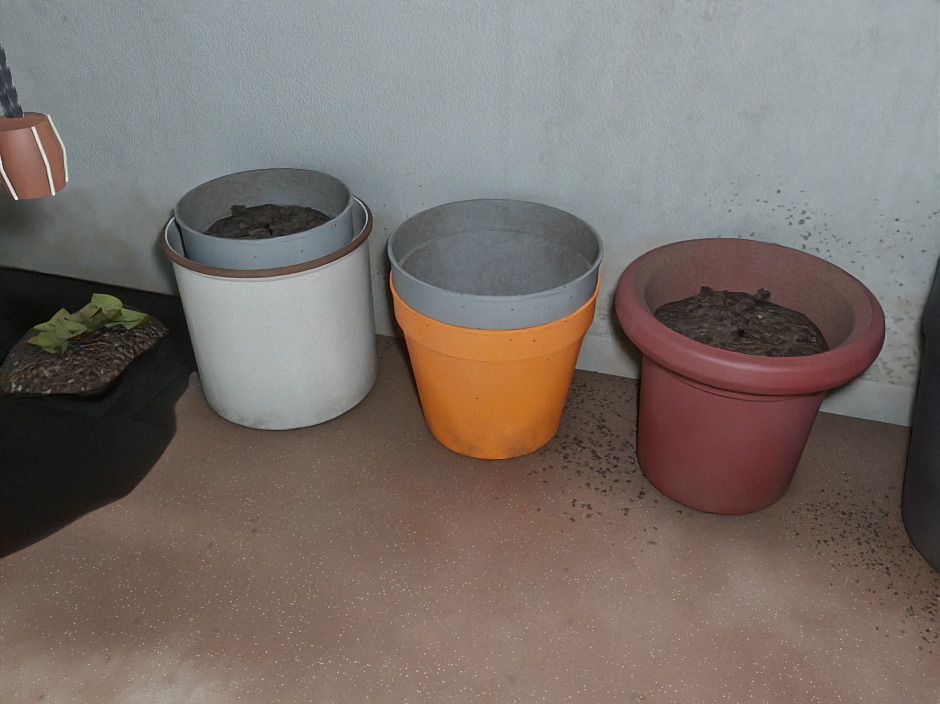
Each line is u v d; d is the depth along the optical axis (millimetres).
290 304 480
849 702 374
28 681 384
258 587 428
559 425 535
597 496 482
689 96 463
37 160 292
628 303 430
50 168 297
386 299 604
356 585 429
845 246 483
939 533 422
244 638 403
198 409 549
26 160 290
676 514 470
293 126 548
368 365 551
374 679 384
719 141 471
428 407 505
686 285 489
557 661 392
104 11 544
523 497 482
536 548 450
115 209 634
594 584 429
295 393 515
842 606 418
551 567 439
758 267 483
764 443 433
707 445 440
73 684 383
